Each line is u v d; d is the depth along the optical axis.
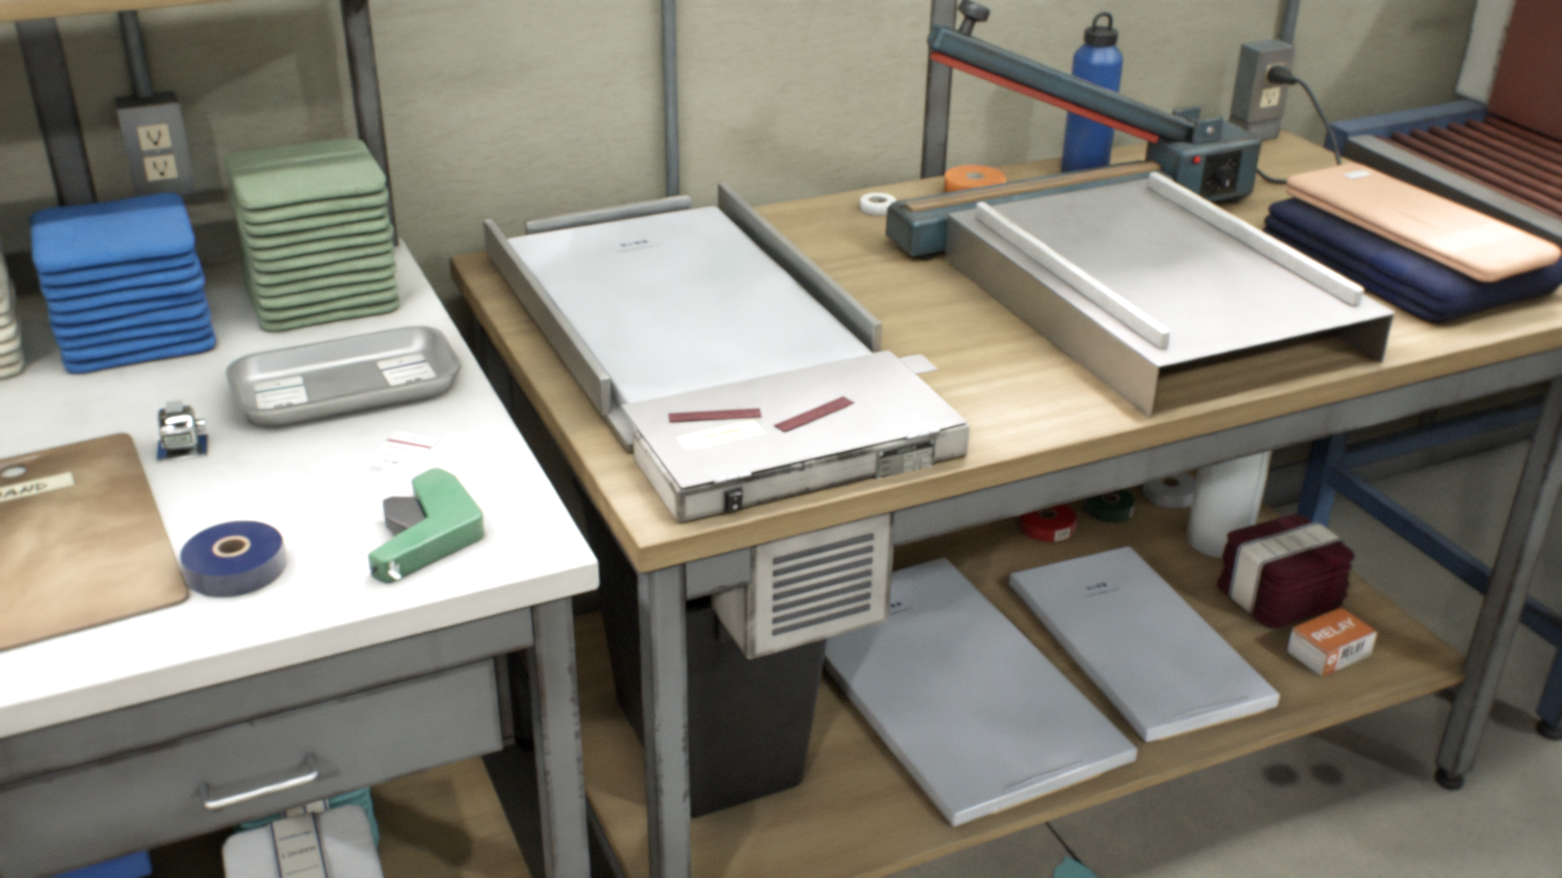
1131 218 2.113
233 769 1.454
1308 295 1.912
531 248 2.087
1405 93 2.807
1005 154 2.510
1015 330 1.977
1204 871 2.353
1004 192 2.190
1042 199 2.167
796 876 2.043
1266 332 1.826
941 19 2.340
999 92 2.448
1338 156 2.449
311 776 1.455
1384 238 2.098
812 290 2.000
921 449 1.679
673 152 2.238
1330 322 1.850
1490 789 2.511
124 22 1.864
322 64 2.002
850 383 1.763
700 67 2.219
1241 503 2.609
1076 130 2.376
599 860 2.359
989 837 2.120
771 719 2.078
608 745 2.253
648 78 2.195
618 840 2.094
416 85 2.065
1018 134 2.501
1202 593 2.581
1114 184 2.235
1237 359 1.915
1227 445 1.895
